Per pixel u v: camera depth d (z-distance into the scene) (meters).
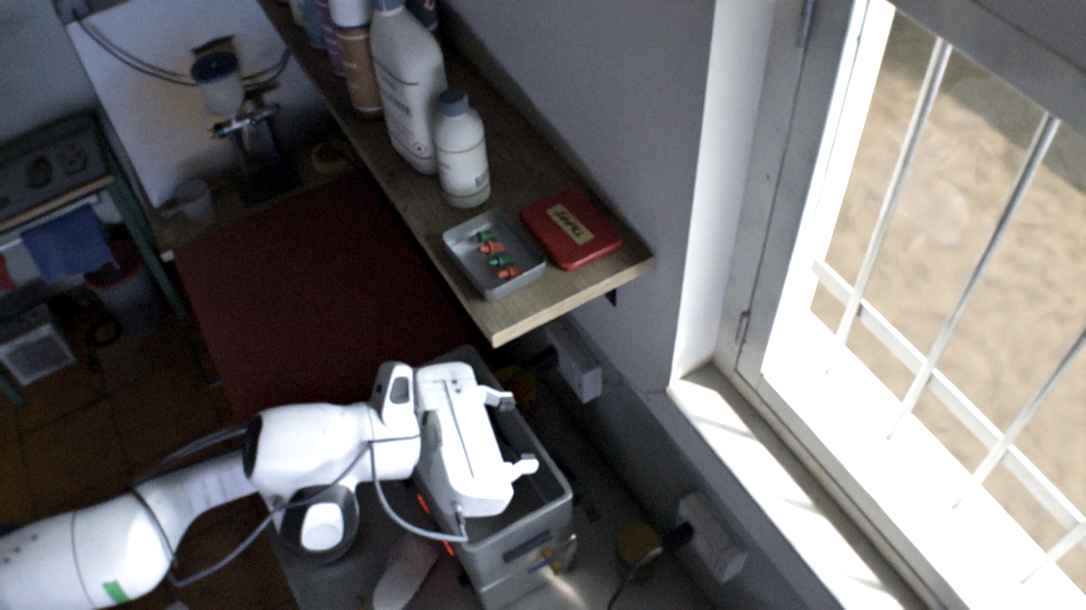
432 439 0.949
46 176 2.269
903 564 0.912
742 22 0.704
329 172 2.077
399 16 0.943
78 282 2.846
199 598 2.230
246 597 2.236
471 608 1.349
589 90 0.942
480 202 1.027
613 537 1.426
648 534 1.316
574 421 1.576
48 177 2.265
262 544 2.340
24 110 2.330
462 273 0.962
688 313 1.003
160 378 2.718
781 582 1.064
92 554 0.794
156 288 2.795
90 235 2.303
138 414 2.626
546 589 1.368
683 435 1.145
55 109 2.388
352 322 1.735
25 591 0.771
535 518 1.162
